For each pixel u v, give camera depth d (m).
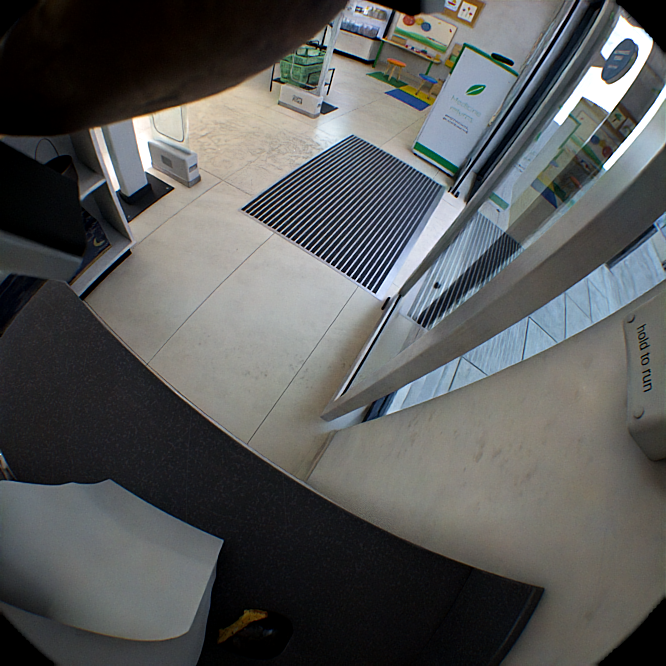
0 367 0.121
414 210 1.728
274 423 1.019
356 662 0.099
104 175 0.746
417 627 0.116
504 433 0.235
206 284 1.191
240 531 0.130
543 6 1.348
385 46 3.164
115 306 1.047
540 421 0.198
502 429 0.241
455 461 0.280
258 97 2.054
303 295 1.275
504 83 1.257
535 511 0.143
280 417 1.033
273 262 1.315
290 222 1.439
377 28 2.813
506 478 0.194
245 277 1.248
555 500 0.133
